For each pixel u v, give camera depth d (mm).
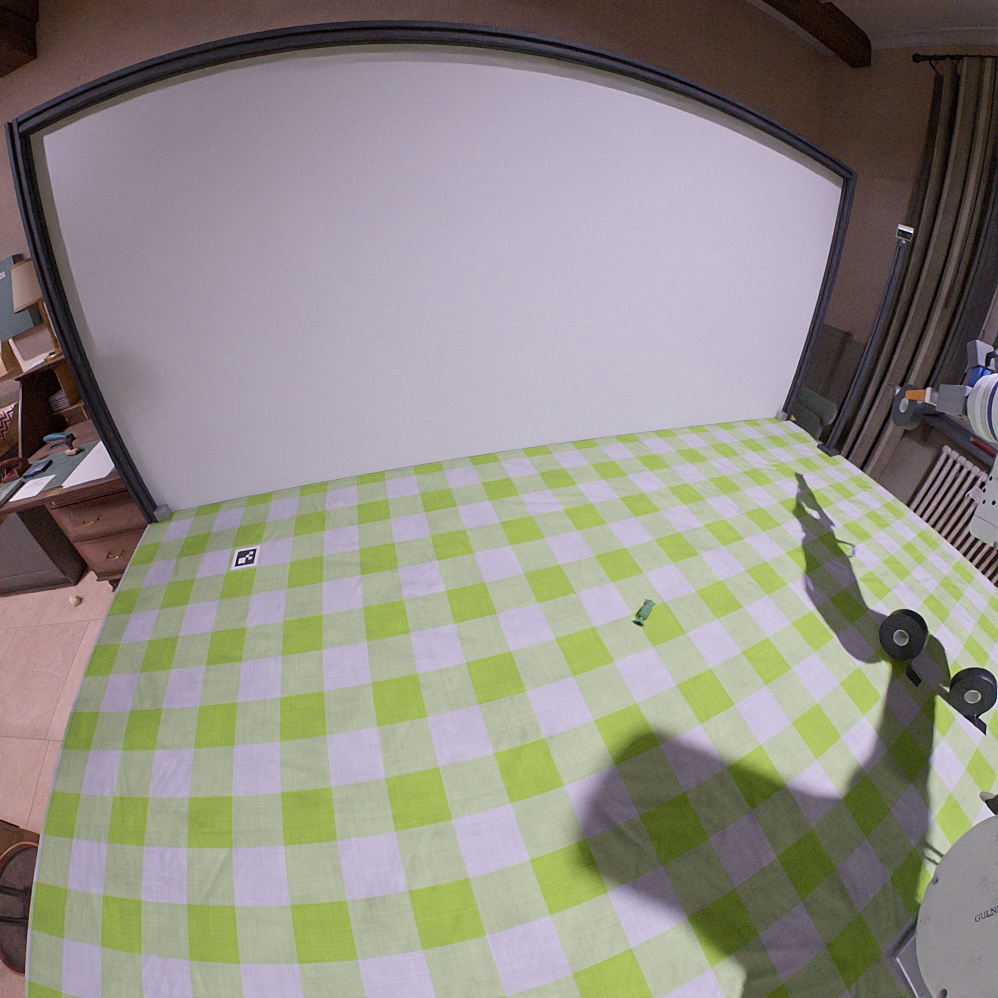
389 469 834
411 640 511
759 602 542
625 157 546
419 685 458
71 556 1361
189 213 418
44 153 242
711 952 196
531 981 198
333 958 204
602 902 256
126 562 1299
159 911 195
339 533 677
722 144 546
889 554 602
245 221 462
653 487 788
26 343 992
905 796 258
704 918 225
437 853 301
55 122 221
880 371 1345
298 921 228
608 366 830
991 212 572
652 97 472
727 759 360
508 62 404
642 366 854
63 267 367
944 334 999
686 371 897
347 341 644
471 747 396
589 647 501
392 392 731
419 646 504
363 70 367
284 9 646
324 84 365
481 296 664
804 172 601
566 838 312
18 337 957
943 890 95
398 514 719
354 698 439
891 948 128
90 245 372
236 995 152
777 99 1142
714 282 757
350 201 498
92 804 260
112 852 226
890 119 849
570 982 194
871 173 1113
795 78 1050
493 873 286
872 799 272
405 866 288
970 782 229
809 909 201
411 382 730
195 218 427
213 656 464
